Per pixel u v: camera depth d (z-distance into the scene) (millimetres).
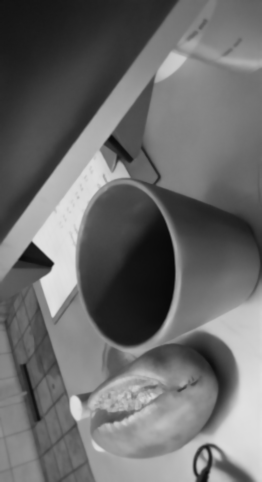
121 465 390
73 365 469
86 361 445
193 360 276
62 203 483
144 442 272
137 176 364
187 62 316
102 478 418
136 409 276
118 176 386
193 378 267
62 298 483
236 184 277
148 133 356
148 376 276
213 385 273
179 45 224
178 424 264
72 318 471
